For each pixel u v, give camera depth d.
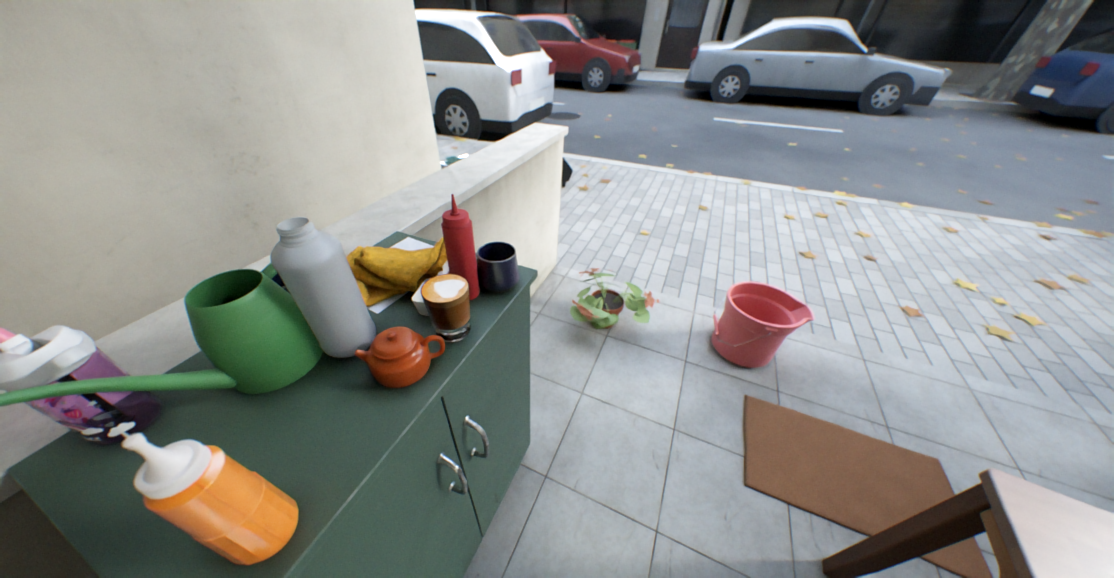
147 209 0.918
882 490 1.203
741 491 1.204
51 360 0.346
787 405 1.474
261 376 0.480
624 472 1.253
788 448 1.320
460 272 0.620
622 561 1.047
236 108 1.029
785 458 1.289
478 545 0.998
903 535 0.806
